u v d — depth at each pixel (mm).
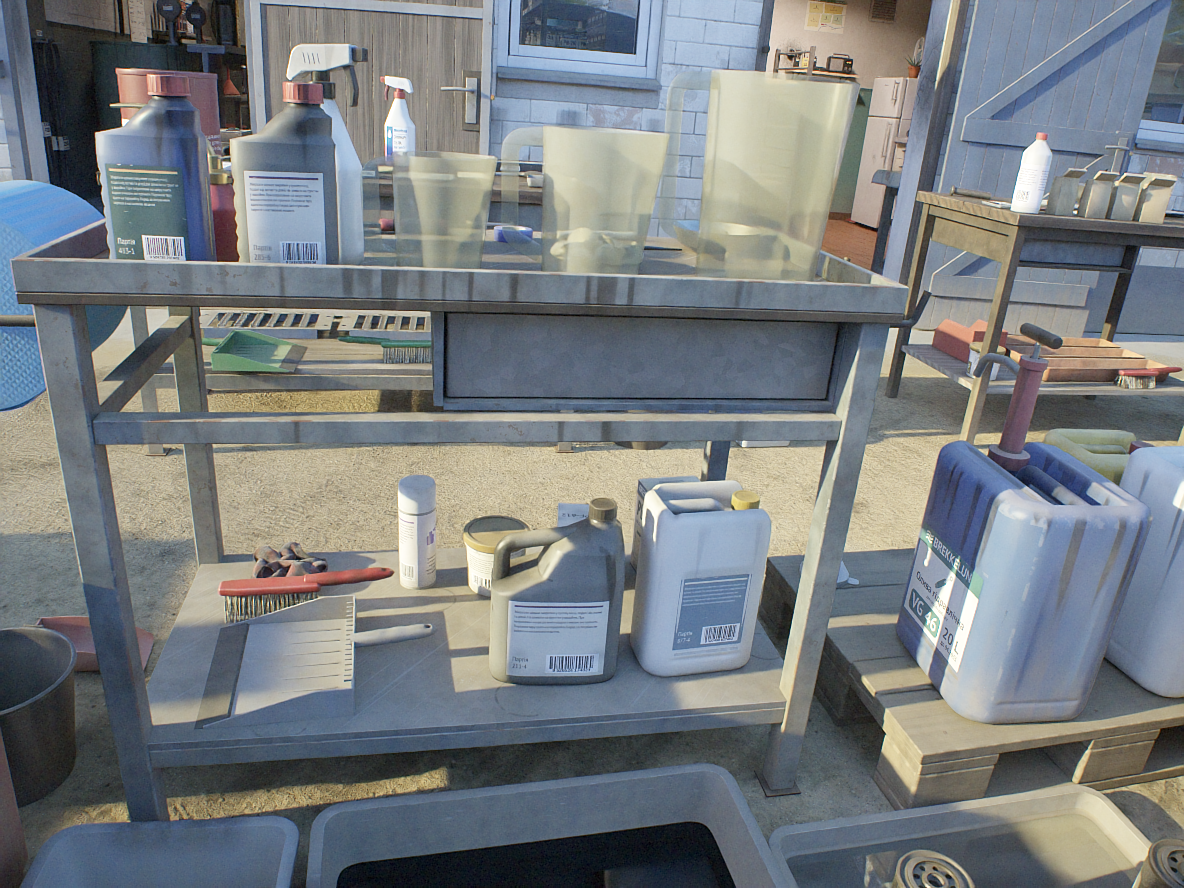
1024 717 1325
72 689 1249
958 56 4067
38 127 3613
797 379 1141
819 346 1128
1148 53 4021
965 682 1320
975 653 1297
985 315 4491
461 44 3441
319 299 922
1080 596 1245
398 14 3385
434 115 3540
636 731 1266
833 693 1535
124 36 5495
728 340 1100
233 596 1405
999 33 3956
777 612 1760
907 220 4455
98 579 1006
